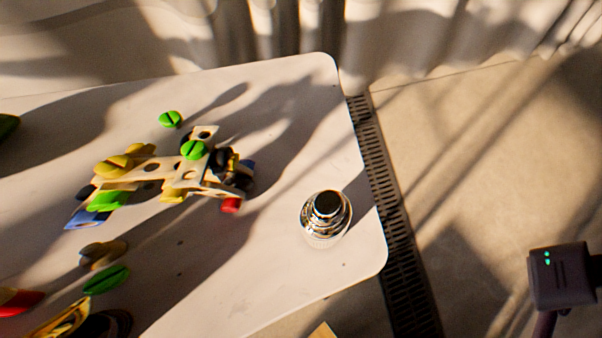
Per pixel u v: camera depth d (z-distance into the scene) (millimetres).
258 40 1342
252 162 952
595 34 2326
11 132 894
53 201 874
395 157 1834
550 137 2142
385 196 1744
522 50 2161
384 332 1524
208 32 1180
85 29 1098
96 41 1137
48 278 834
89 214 838
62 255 846
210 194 876
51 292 828
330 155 1042
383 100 1941
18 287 827
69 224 830
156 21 1184
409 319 1703
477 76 2172
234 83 1050
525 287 1755
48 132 919
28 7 1708
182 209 902
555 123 2193
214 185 857
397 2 1477
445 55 1970
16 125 897
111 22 1128
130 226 874
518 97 2194
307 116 1069
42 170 892
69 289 831
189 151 775
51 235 855
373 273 953
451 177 1873
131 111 961
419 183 1814
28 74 1140
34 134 914
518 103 2176
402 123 1918
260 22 1240
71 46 1108
